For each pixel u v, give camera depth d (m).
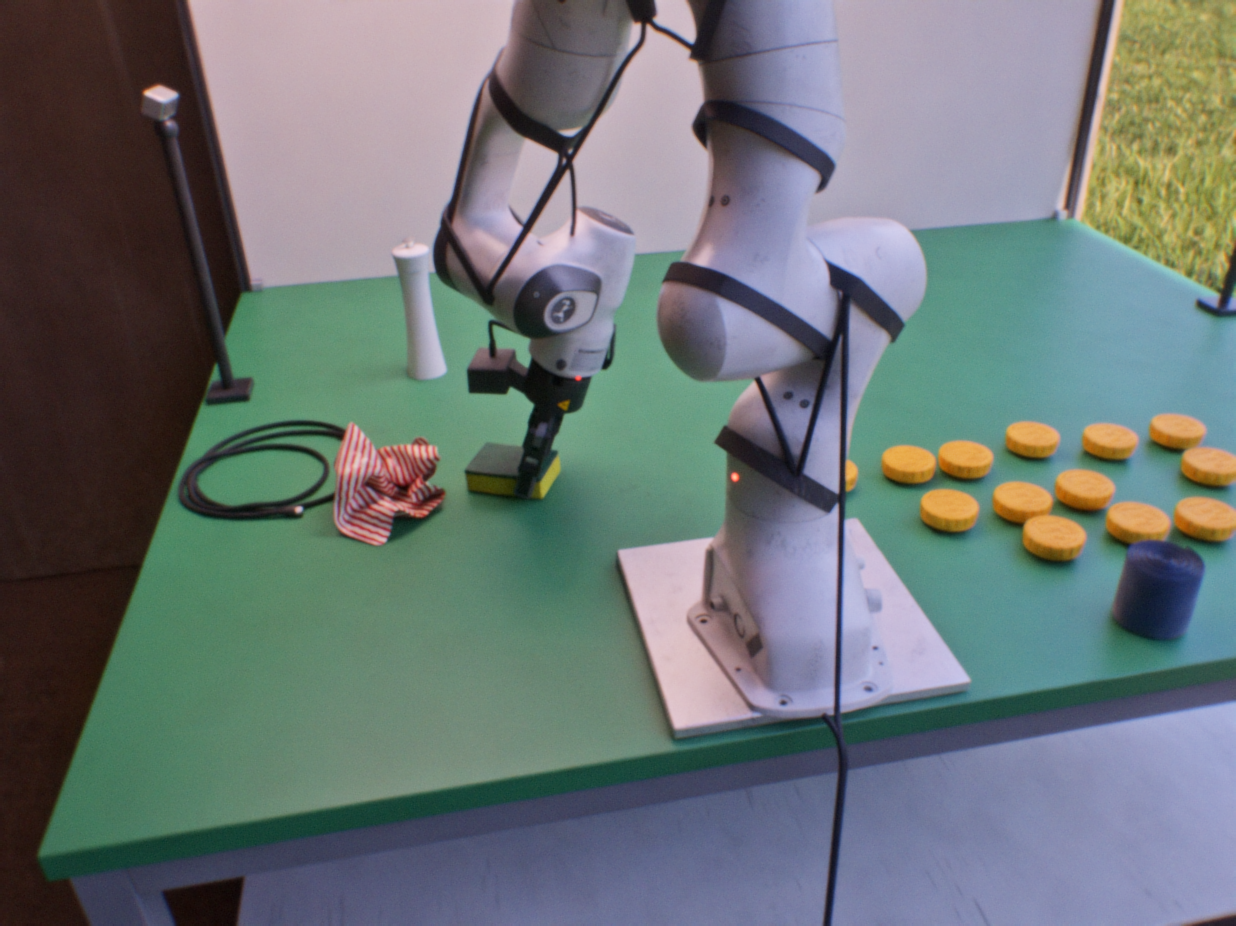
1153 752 1.556
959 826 1.446
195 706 0.969
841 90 0.814
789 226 0.800
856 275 0.825
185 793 0.878
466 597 1.103
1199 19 9.541
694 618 1.026
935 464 1.320
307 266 1.930
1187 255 4.014
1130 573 1.011
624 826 1.460
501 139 1.037
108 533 2.393
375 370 1.605
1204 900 1.336
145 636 1.059
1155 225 4.146
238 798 0.872
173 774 0.897
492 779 0.884
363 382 1.568
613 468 1.330
